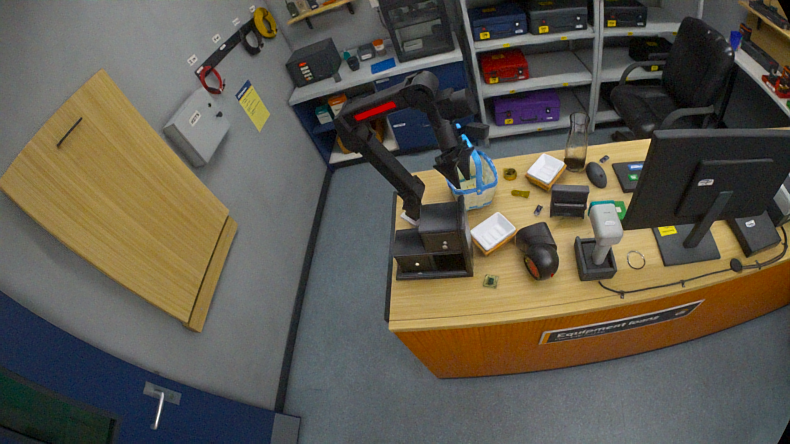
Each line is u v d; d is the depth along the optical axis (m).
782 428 0.537
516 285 0.832
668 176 0.520
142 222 1.027
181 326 1.203
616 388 1.203
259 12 1.923
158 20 1.160
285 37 2.344
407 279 0.952
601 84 2.170
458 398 1.480
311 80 2.337
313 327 2.017
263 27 1.972
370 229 2.361
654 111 1.488
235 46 1.747
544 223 0.813
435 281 0.926
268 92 2.081
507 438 1.273
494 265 0.892
